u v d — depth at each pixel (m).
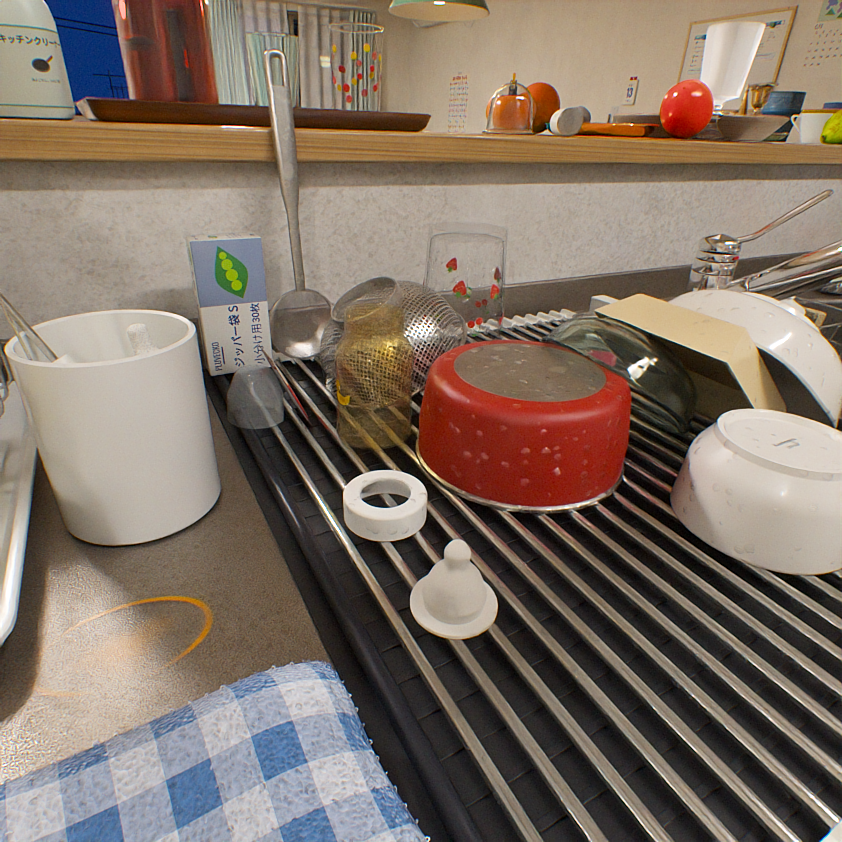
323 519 0.369
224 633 0.286
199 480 0.356
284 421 0.488
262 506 0.379
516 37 4.475
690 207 0.862
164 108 0.543
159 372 0.308
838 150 0.932
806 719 0.251
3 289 0.499
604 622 0.297
